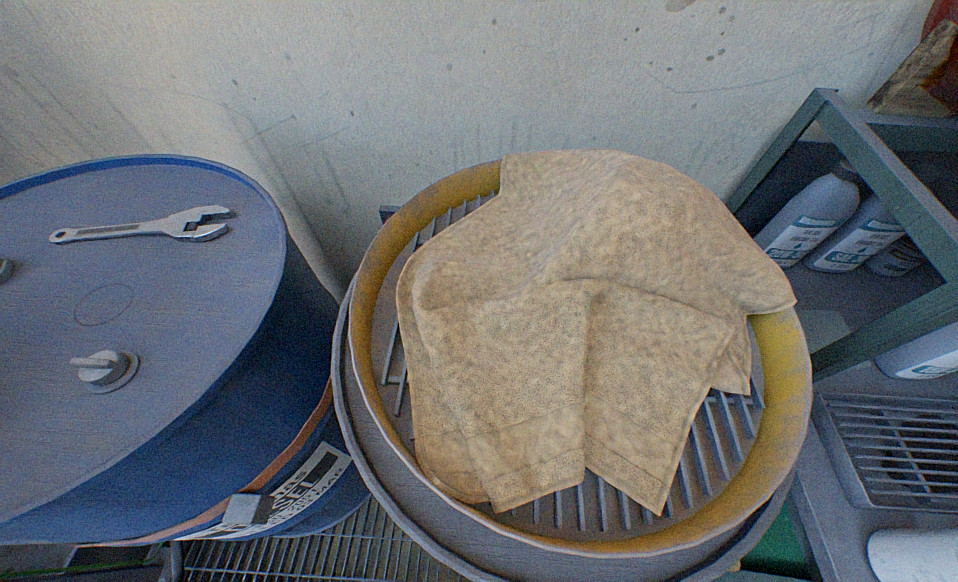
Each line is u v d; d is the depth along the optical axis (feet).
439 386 1.166
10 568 3.504
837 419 1.966
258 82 2.133
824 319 2.263
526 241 1.487
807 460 1.855
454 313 1.241
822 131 2.196
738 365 1.243
